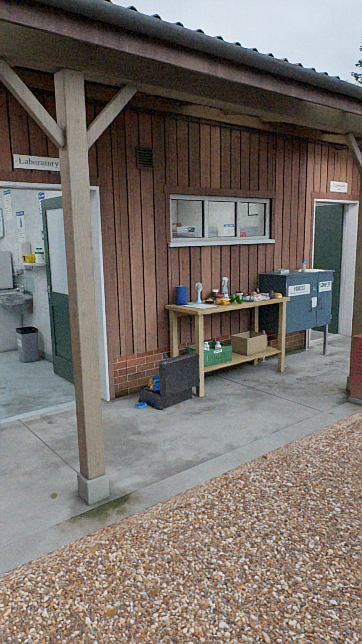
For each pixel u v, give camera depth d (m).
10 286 6.593
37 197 5.658
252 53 2.627
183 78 2.801
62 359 5.259
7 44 2.160
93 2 2.013
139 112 4.317
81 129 2.444
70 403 4.523
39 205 5.629
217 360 4.829
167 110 4.477
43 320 6.053
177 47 2.442
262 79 2.859
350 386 4.696
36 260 5.619
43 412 4.304
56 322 5.296
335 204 7.278
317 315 5.862
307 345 6.526
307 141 5.872
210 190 5.003
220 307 4.621
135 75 2.597
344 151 6.438
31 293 6.236
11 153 3.698
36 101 2.313
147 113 4.366
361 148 6.678
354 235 6.935
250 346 5.148
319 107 3.638
